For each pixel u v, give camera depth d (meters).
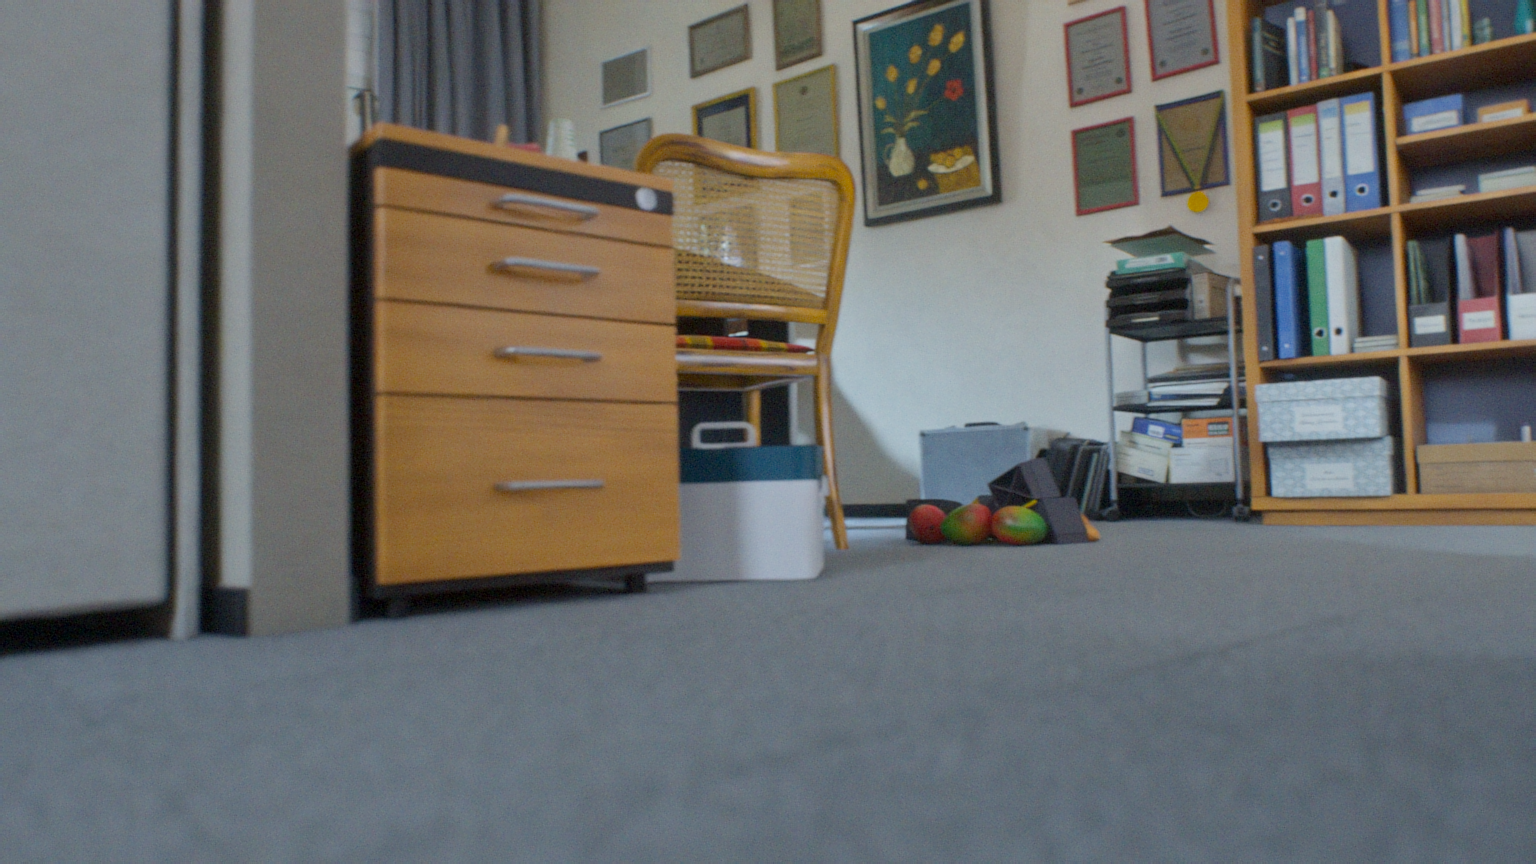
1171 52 3.755
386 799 0.540
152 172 1.165
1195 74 3.713
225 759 0.629
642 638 1.092
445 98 5.330
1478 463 2.659
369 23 5.308
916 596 1.415
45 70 1.086
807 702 0.754
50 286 1.080
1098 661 0.887
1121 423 3.841
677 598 1.468
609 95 5.463
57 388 1.081
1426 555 1.826
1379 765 0.553
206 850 0.467
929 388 4.315
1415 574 1.515
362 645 1.089
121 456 1.126
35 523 1.059
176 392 1.187
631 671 0.899
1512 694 0.711
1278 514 2.942
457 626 1.224
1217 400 3.224
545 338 1.417
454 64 5.390
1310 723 0.649
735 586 1.617
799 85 4.730
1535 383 2.858
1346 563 1.720
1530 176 2.622
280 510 1.205
